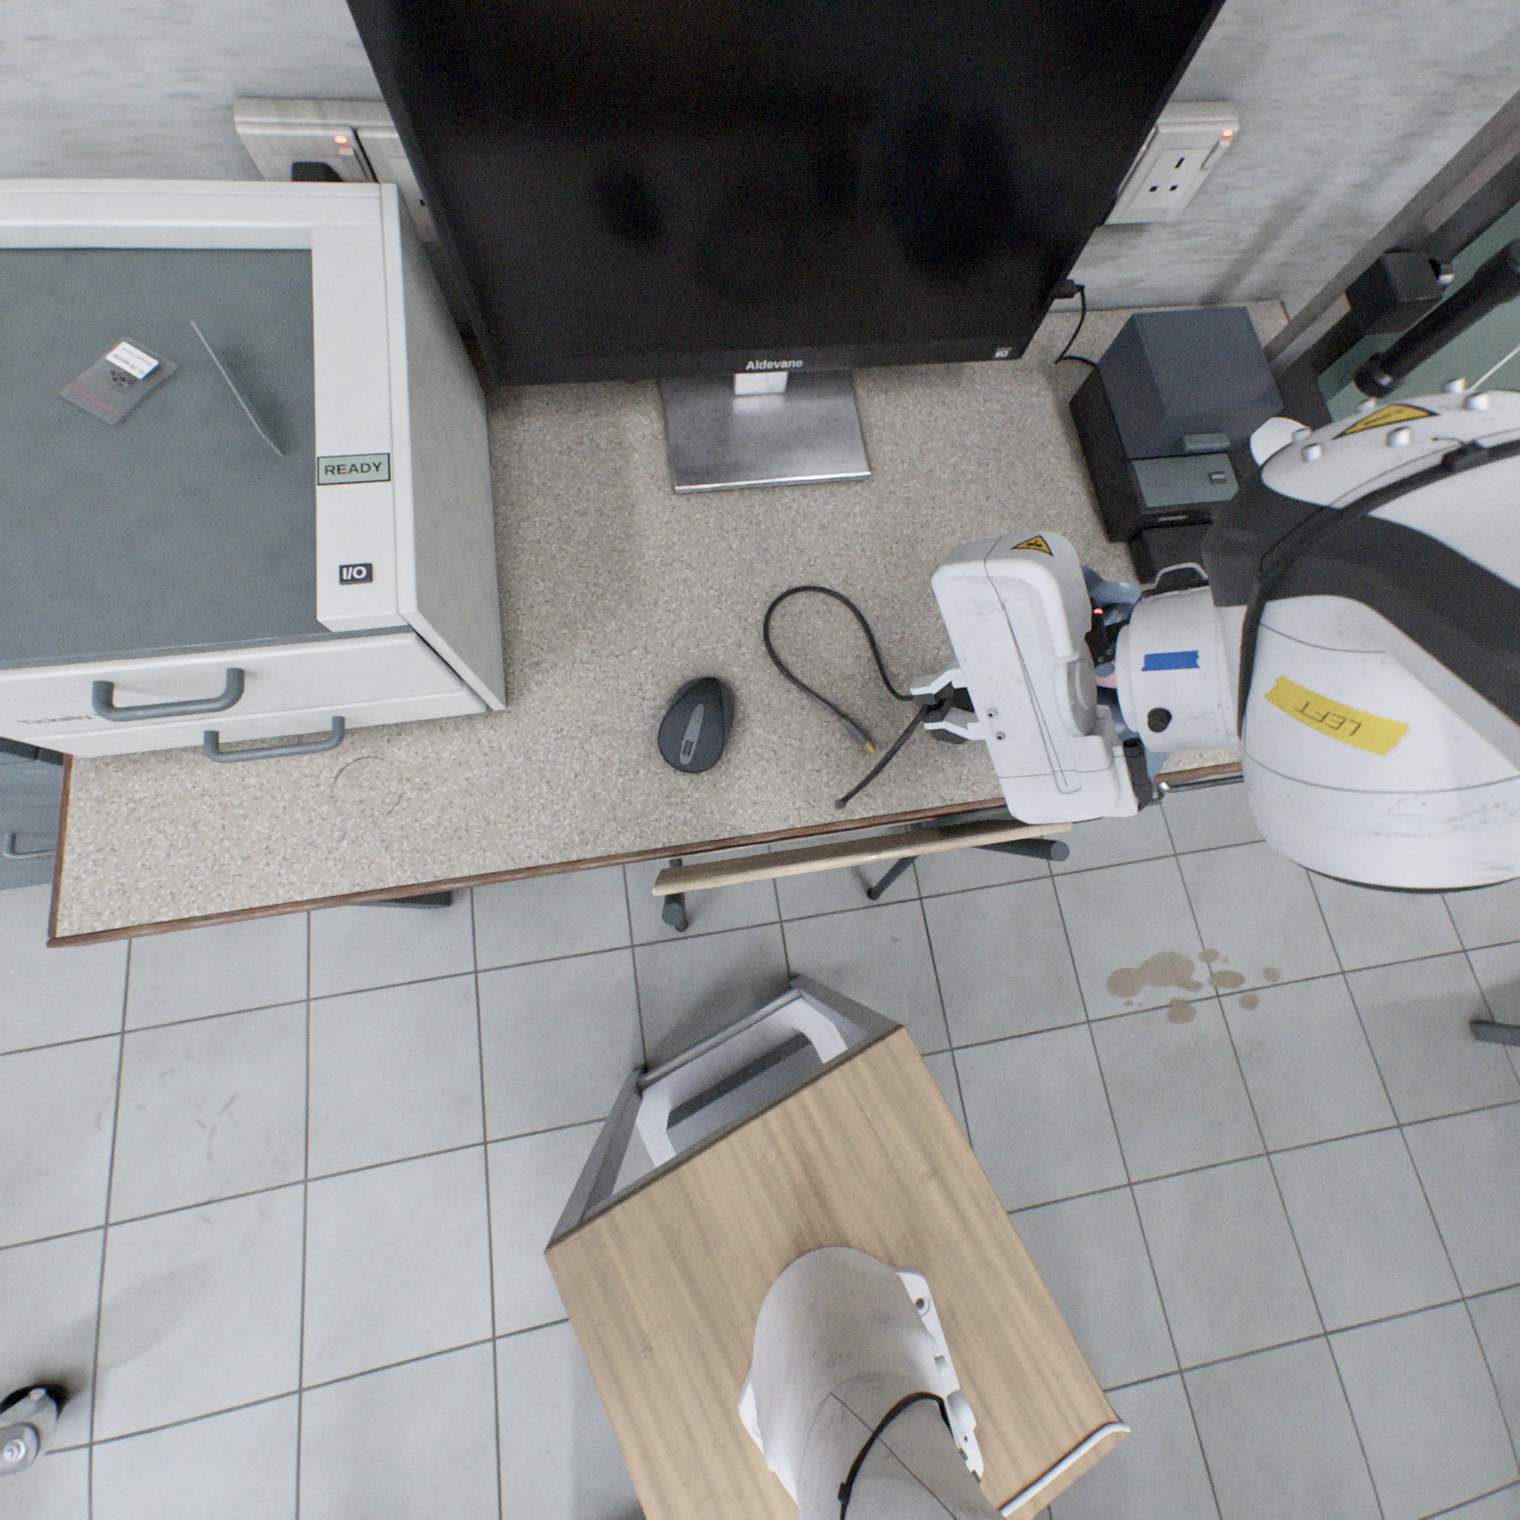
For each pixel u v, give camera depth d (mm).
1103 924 1420
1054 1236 1262
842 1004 878
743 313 592
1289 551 208
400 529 448
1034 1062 1336
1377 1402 1253
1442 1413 1260
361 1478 1076
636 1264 580
